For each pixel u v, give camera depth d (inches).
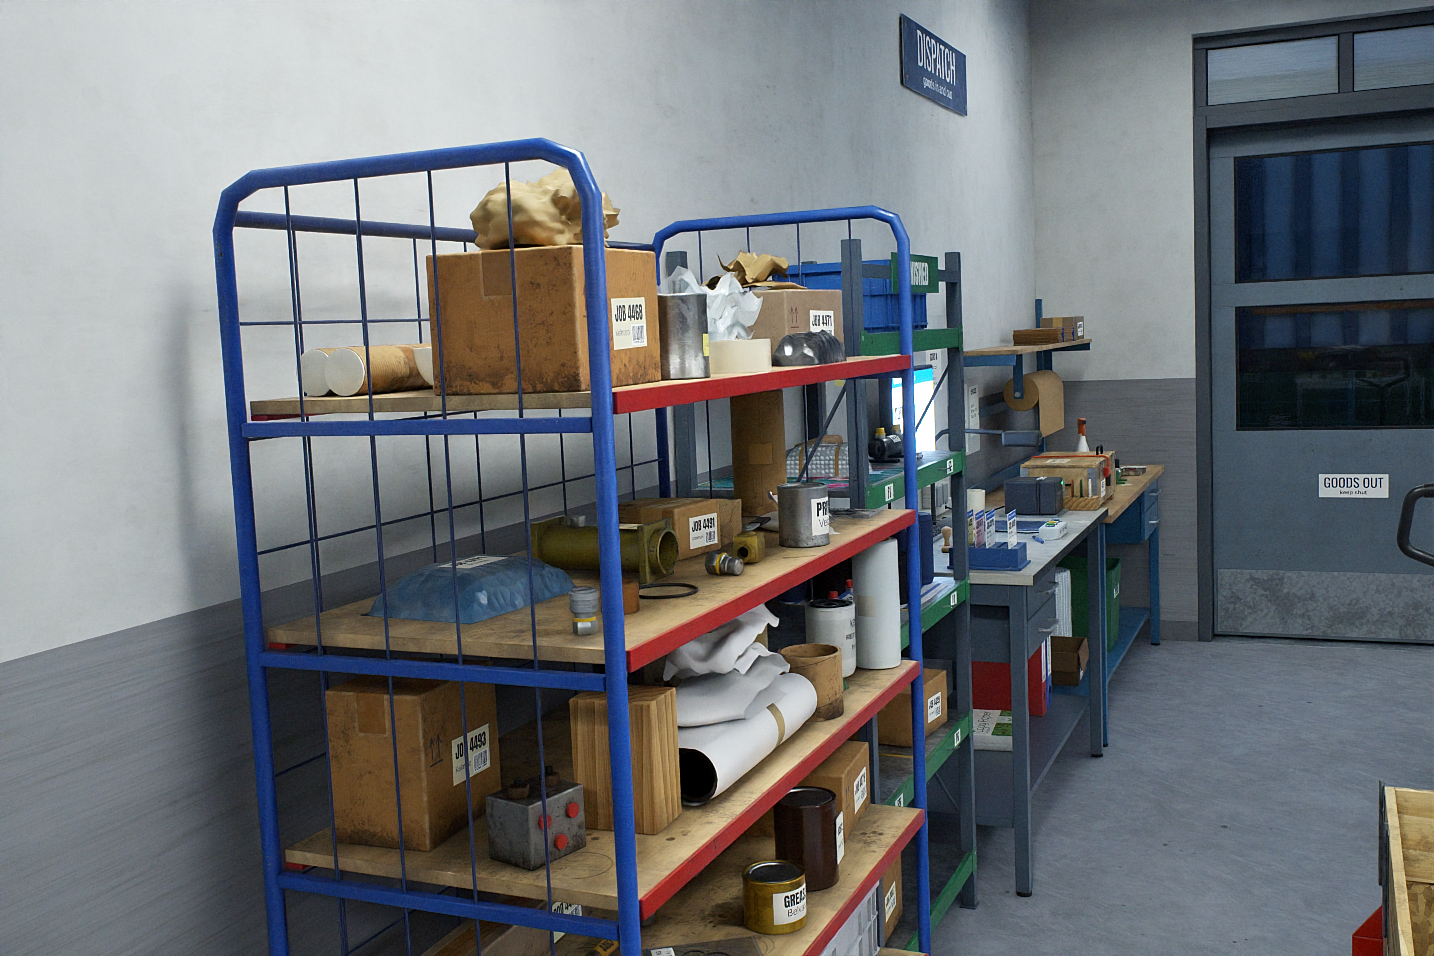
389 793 72.34
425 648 68.22
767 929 87.66
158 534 69.70
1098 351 269.99
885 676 103.55
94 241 66.09
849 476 116.92
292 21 78.65
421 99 89.77
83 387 65.51
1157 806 180.34
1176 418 265.47
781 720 85.02
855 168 170.79
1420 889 114.38
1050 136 269.24
